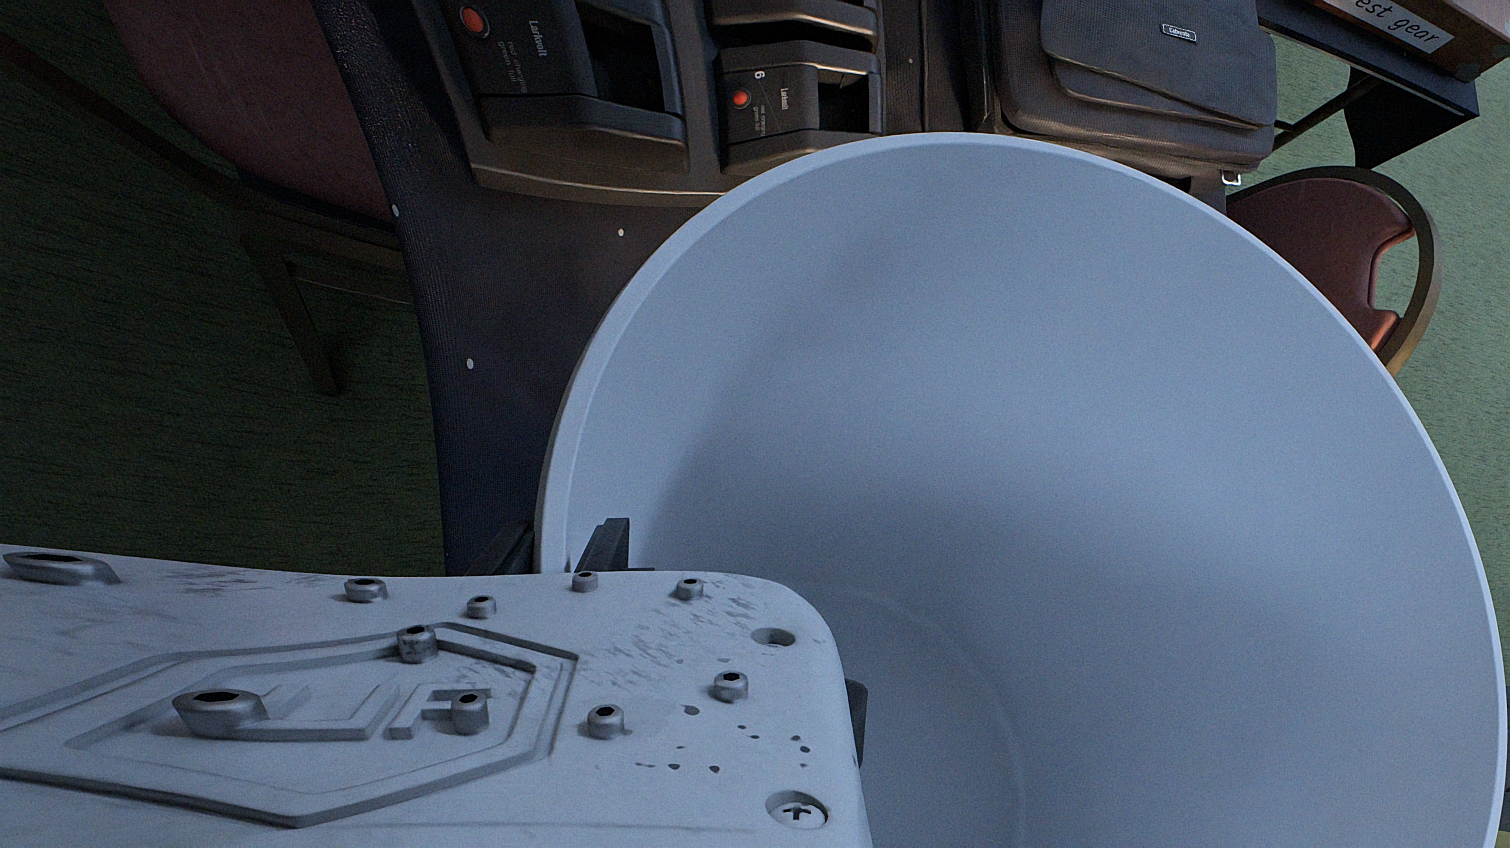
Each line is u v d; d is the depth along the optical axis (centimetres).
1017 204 25.5
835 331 28.5
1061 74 61.7
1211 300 31.0
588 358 14.6
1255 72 70.4
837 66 56.9
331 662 6.6
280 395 91.9
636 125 50.5
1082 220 27.1
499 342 53.8
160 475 88.3
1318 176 90.7
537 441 57.1
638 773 6.6
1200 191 82.3
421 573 102.8
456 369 52.5
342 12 47.8
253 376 90.7
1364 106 124.0
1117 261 29.4
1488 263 209.2
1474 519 215.5
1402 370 197.5
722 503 35.9
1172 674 45.9
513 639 7.8
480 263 52.3
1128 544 43.8
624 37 50.5
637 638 8.6
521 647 7.7
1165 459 38.9
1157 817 46.4
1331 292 87.6
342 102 64.2
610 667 7.9
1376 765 35.4
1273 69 71.4
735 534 40.6
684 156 54.1
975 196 24.3
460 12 47.2
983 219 25.7
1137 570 44.6
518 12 47.5
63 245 84.4
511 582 9.0
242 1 61.7
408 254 50.1
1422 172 193.6
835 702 9.0
